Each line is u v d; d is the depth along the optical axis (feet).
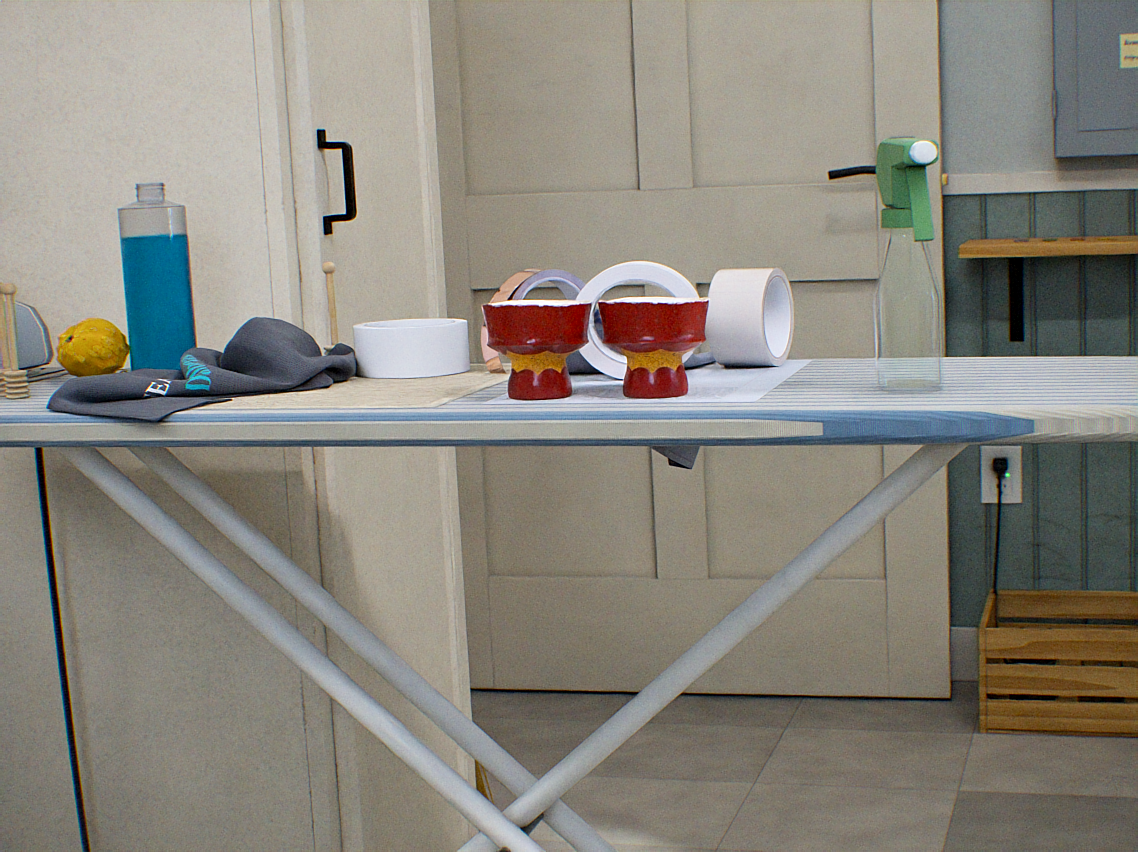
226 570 5.667
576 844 5.875
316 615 5.957
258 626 5.643
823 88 11.060
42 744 7.091
